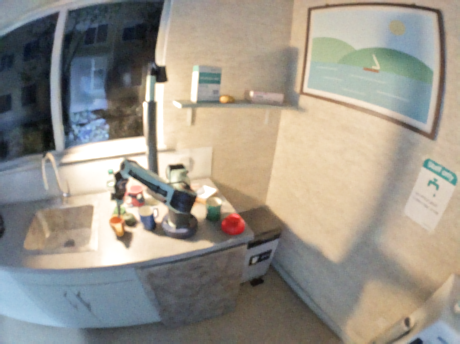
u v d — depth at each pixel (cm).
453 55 35.9
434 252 55.8
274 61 127.8
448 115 48.3
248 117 138.1
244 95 124.6
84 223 96.0
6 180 63.7
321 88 111.1
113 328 93.7
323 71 106.6
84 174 98.5
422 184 64.9
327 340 103.8
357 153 98.1
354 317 96.1
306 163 134.3
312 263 135.6
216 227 96.6
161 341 97.1
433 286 51.3
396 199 78.5
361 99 88.8
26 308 44.3
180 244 83.1
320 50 104.1
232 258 96.0
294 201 149.2
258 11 105.2
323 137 118.3
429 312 35.3
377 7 60.4
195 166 134.6
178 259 79.5
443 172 54.3
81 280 63.1
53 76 69.6
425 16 39.2
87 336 76.2
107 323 82.0
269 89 136.0
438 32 37.4
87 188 102.5
